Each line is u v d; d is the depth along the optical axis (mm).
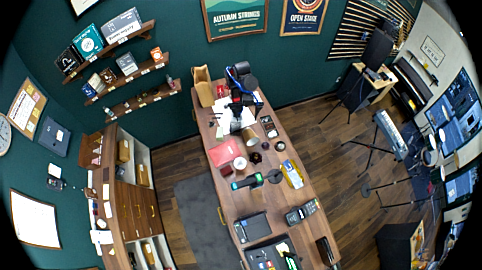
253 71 1485
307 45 1345
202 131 1142
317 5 902
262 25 1024
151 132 1742
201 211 1661
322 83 2112
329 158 1901
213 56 1174
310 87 2106
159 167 1971
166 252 1284
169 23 784
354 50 1544
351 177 1722
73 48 452
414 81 1643
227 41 1086
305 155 1955
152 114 1487
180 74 1210
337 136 2060
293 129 2166
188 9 747
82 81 753
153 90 1125
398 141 1062
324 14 986
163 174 1918
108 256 627
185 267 1272
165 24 778
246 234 670
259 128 1130
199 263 1309
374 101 2150
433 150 1086
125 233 837
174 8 703
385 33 764
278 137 1084
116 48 738
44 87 477
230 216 834
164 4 649
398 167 1638
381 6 803
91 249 551
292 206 839
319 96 2438
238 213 842
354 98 2050
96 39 519
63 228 387
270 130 1101
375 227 1260
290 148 1036
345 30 1196
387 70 1782
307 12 967
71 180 718
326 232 719
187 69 1193
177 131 1941
